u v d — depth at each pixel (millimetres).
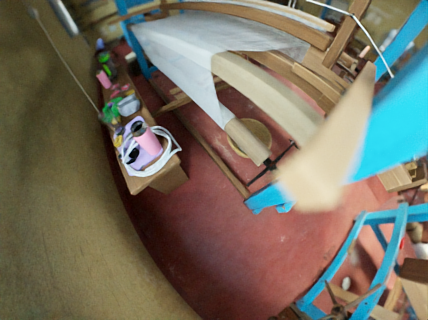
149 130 418
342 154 71
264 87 251
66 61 730
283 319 532
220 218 931
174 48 422
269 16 332
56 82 532
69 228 312
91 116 1025
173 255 813
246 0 470
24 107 244
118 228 630
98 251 382
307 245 810
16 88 194
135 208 946
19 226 127
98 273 302
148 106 1384
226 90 1463
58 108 518
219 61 300
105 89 757
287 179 92
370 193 933
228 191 1010
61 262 198
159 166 494
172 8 663
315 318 365
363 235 766
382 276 251
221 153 1136
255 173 1065
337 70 2043
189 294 686
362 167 137
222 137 1199
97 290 243
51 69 478
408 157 67
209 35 422
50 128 411
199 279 742
